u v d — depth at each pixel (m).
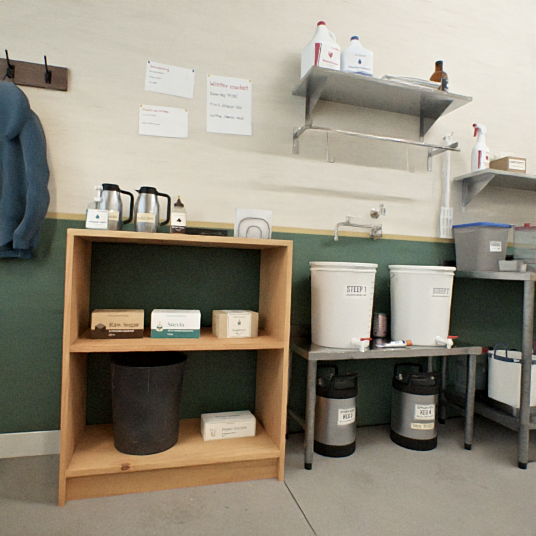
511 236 2.291
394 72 2.067
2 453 1.568
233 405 1.828
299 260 1.925
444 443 1.859
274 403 1.572
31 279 1.604
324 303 1.678
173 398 1.458
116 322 1.429
